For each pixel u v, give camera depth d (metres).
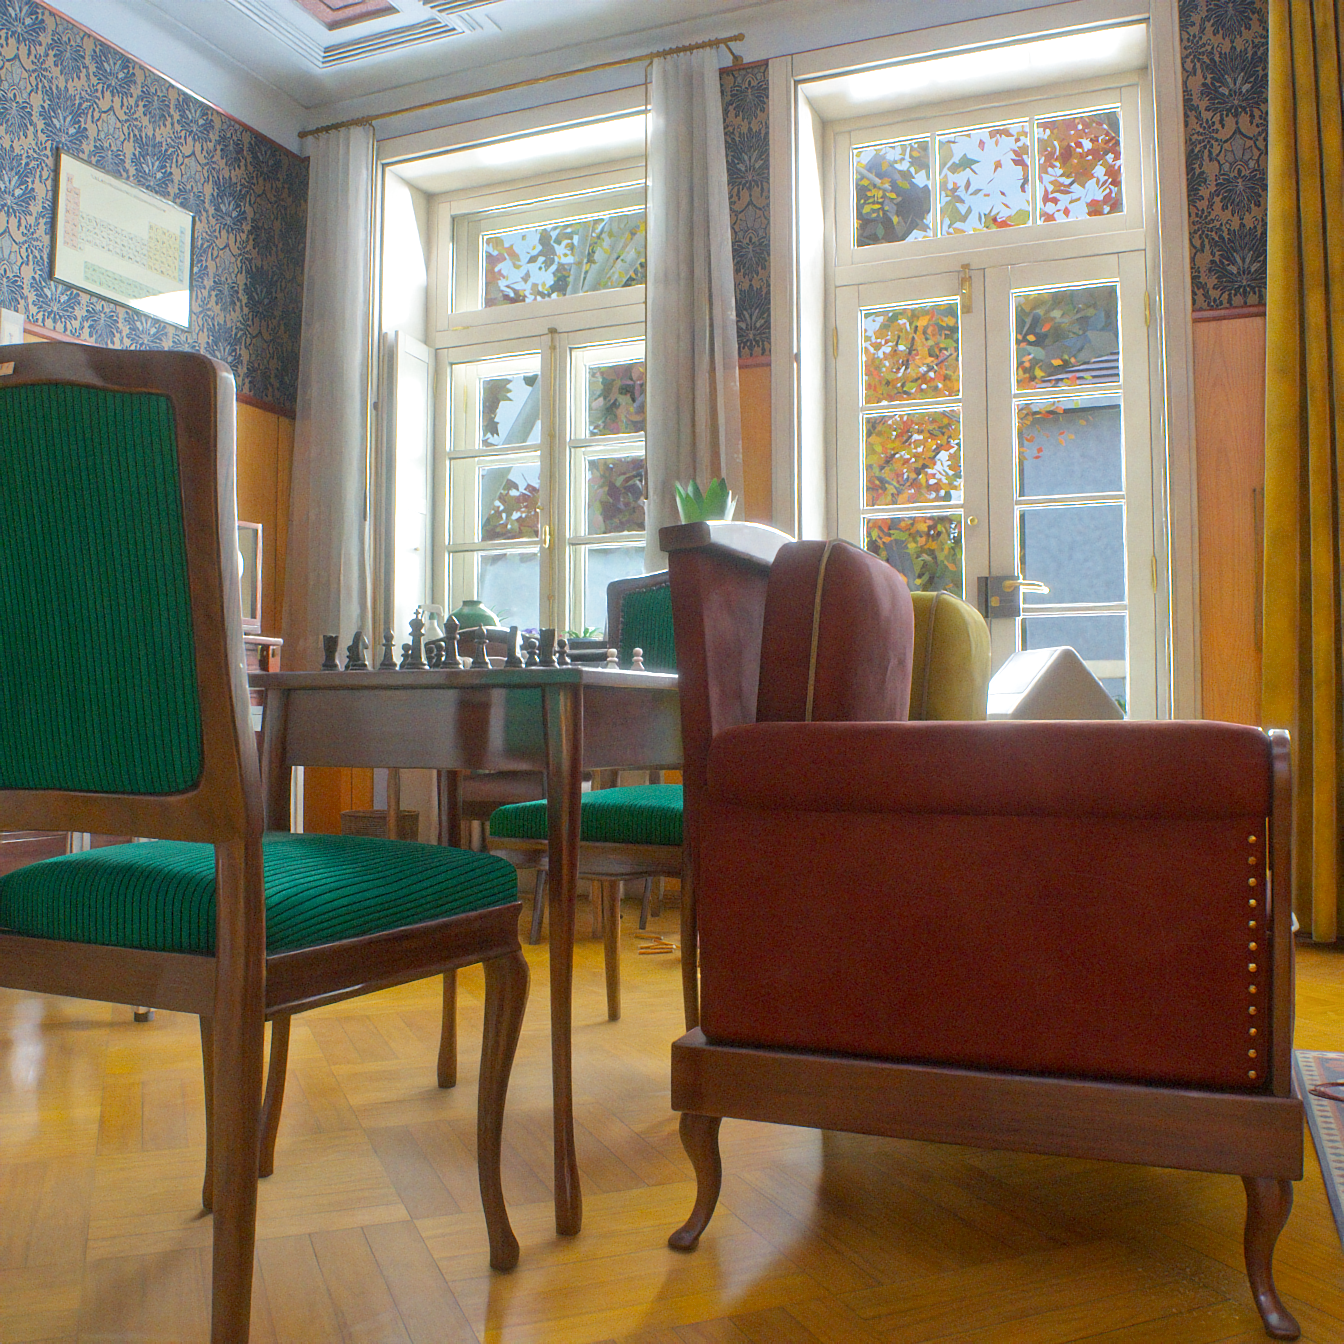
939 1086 1.390
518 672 1.574
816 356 4.388
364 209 4.817
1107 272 4.134
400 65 4.619
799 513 4.200
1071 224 4.204
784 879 1.477
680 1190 1.695
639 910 4.225
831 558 1.593
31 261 3.846
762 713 1.598
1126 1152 1.312
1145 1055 1.317
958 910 1.398
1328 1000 2.790
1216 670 3.669
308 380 5.002
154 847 1.261
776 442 4.205
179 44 4.377
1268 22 3.686
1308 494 3.554
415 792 4.895
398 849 1.401
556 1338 1.277
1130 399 4.092
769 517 4.219
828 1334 1.285
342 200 4.803
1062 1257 1.465
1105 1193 1.666
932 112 4.381
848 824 1.450
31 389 1.090
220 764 1.079
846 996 1.443
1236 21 3.722
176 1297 1.354
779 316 4.212
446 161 4.854
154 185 4.324
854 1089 1.427
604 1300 1.365
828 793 1.444
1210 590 3.684
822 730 1.471
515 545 4.964
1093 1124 1.326
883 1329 1.294
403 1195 1.670
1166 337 3.743
